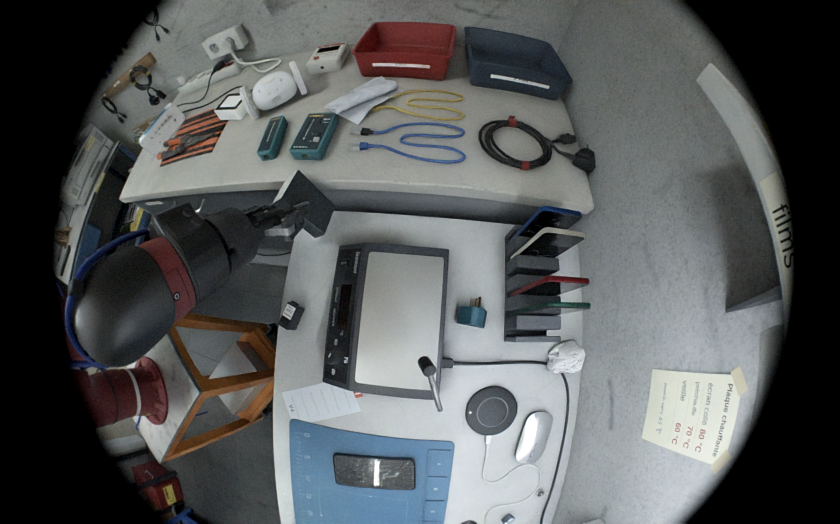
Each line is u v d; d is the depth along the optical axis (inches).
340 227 19.09
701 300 6.95
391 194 18.33
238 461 36.94
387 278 16.02
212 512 29.87
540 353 16.69
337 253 18.51
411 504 13.18
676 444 5.85
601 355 14.34
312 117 16.22
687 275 8.01
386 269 16.18
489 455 14.55
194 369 17.89
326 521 12.23
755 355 3.33
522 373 16.30
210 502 31.08
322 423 15.01
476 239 19.00
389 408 15.54
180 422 14.77
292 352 16.38
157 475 26.46
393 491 13.51
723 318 5.48
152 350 16.61
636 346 11.12
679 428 6.12
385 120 17.37
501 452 14.60
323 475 13.64
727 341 5.01
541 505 12.92
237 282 49.03
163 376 15.98
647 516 4.94
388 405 15.60
